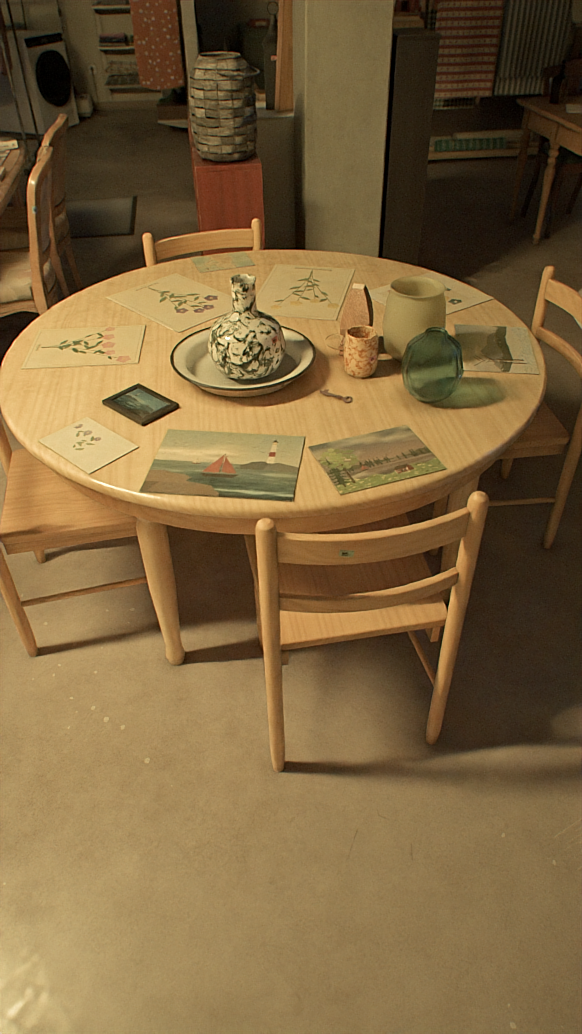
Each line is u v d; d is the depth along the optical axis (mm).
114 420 1611
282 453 1497
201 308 2081
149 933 1445
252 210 3073
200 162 2987
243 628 2077
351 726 1817
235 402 1668
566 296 2090
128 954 1416
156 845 1584
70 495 1866
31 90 6906
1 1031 1318
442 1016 1330
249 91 2826
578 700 1872
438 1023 1321
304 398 1679
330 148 3211
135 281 2256
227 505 1369
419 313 2040
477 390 1701
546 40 5784
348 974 1385
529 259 4384
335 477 1430
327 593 1581
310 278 2254
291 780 1703
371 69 3036
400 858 1557
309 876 1529
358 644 2026
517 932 1440
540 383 1724
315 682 1925
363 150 3238
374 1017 1330
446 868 1540
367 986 1369
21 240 3343
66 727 1823
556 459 2725
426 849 1572
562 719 1828
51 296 2974
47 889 1513
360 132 3188
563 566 2267
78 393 1707
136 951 1420
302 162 3315
